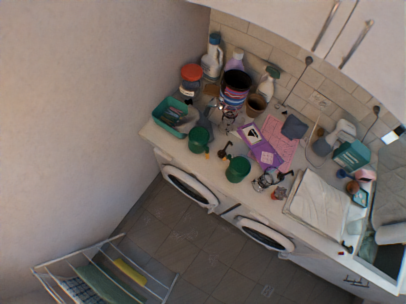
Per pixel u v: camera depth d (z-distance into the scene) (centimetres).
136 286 137.8
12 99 33.2
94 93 57.7
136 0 47.6
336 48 38.6
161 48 73.9
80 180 75.1
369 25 25.2
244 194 83.4
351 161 80.5
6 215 44.1
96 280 81.8
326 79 75.7
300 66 80.6
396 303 63.9
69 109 51.9
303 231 75.4
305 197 80.0
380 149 70.2
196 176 99.2
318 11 34.4
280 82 96.3
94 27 42.6
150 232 158.7
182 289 137.9
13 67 29.5
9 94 31.9
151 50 69.5
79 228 93.3
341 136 69.9
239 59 86.4
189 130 87.0
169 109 101.6
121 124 81.3
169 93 103.4
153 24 60.9
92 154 74.1
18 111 36.3
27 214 53.5
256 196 82.9
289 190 83.8
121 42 54.4
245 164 76.8
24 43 28.8
